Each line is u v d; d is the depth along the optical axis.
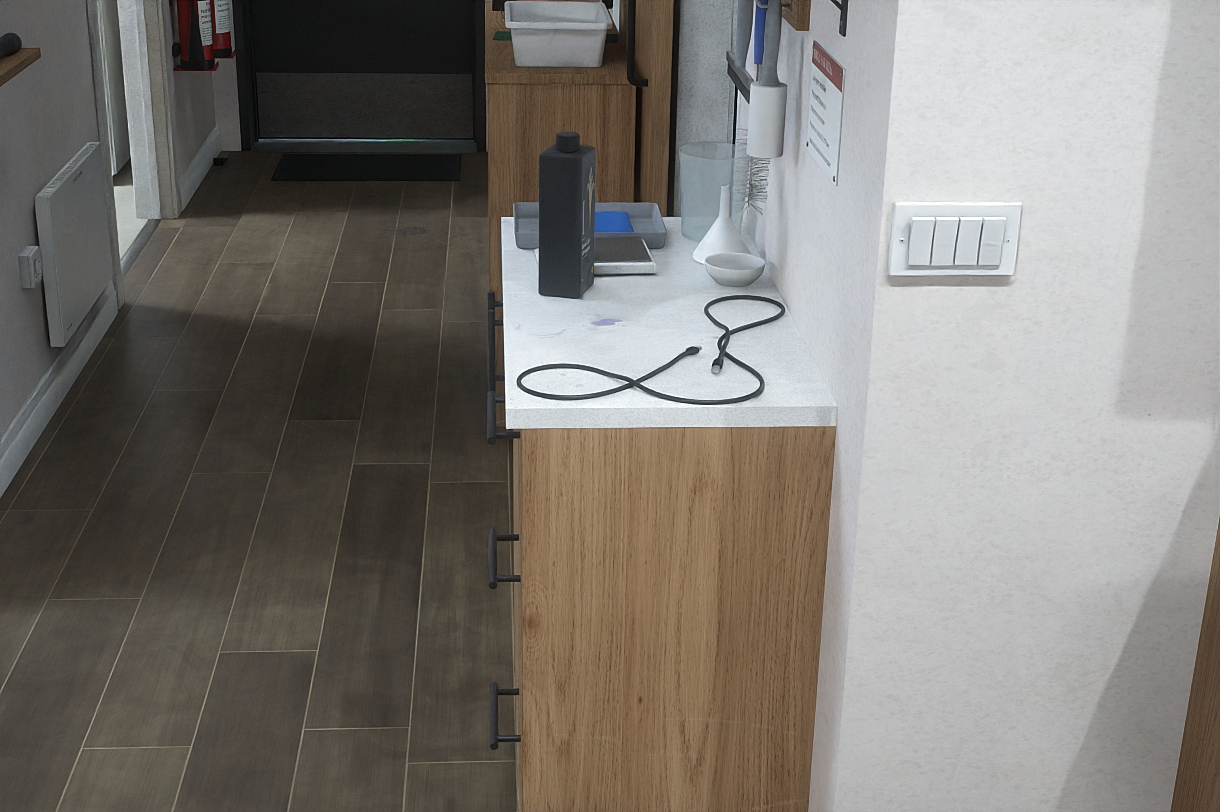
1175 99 1.883
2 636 3.368
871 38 1.950
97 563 3.668
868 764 2.180
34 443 4.262
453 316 5.256
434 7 7.247
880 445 2.014
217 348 4.944
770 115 2.395
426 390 4.665
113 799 2.866
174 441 4.299
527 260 2.719
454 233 6.120
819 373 2.263
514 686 3.232
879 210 1.916
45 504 3.938
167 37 6.136
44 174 4.437
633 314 2.477
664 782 2.347
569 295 2.535
